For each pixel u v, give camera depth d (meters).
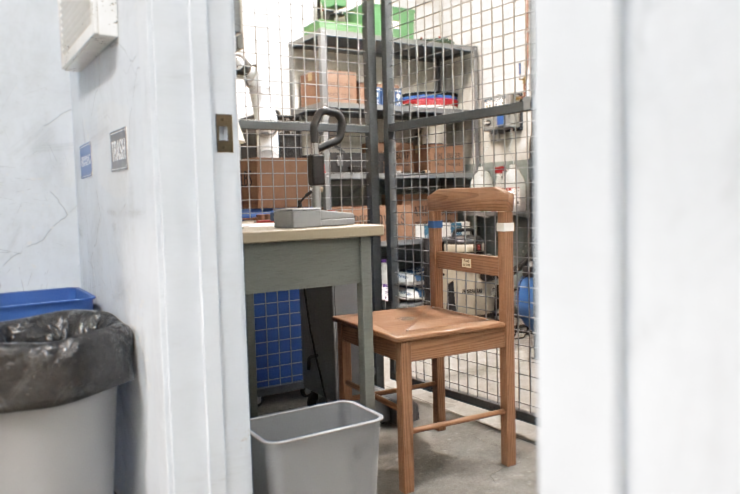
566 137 0.432
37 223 1.957
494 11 4.644
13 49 1.909
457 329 1.993
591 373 0.426
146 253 1.370
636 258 0.409
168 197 1.255
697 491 0.384
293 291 2.800
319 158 2.442
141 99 1.286
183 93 1.262
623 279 0.417
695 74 0.371
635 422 0.416
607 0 0.401
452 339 1.996
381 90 4.429
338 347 2.270
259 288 1.656
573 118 0.426
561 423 0.449
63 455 1.355
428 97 4.614
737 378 0.361
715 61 0.361
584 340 0.429
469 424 2.511
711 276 0.370
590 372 0.426
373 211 2.886
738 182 0.354
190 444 1.295
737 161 0.354
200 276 1.286
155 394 1.321
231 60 1.308
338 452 1.519
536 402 2.753
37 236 1.959
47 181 1.967
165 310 1.266
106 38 1.474
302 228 1.707
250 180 2.746
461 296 4.265
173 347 1.270
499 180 4.695
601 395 0.420
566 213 0.435
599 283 0.417
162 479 1.312
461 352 2.013
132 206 1.445
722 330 0.366
